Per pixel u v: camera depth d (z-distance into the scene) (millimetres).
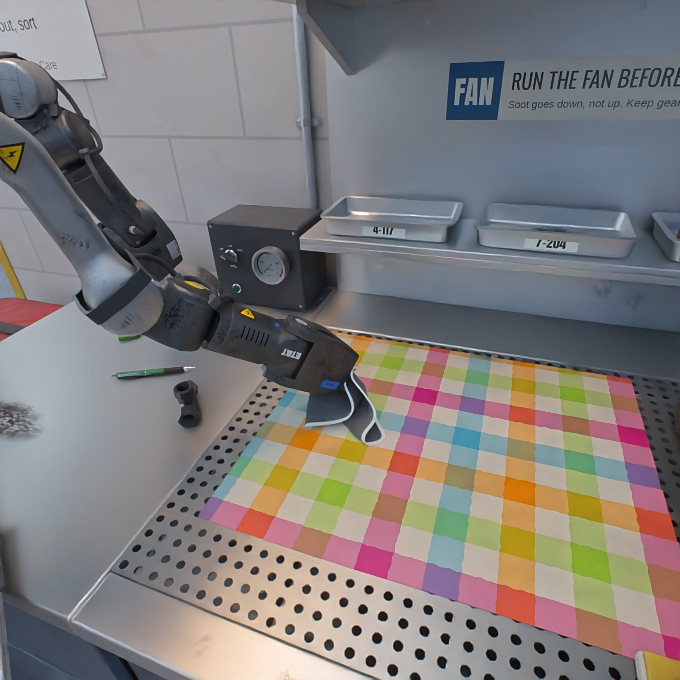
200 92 956
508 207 796
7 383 782
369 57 772
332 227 793
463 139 786
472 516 519
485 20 692
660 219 696
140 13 915
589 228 761
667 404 669
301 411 686
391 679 388
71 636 514
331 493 555
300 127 920
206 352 839
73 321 965
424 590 450
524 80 713
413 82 768
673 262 645
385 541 497
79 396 742
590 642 405
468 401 689
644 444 601
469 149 791
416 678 570
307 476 579
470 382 729
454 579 458
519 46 694
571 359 771
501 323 881
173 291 490
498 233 700
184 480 583
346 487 562
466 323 887
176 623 434
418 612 434
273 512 535
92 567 487
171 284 497
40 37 1018
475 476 568
